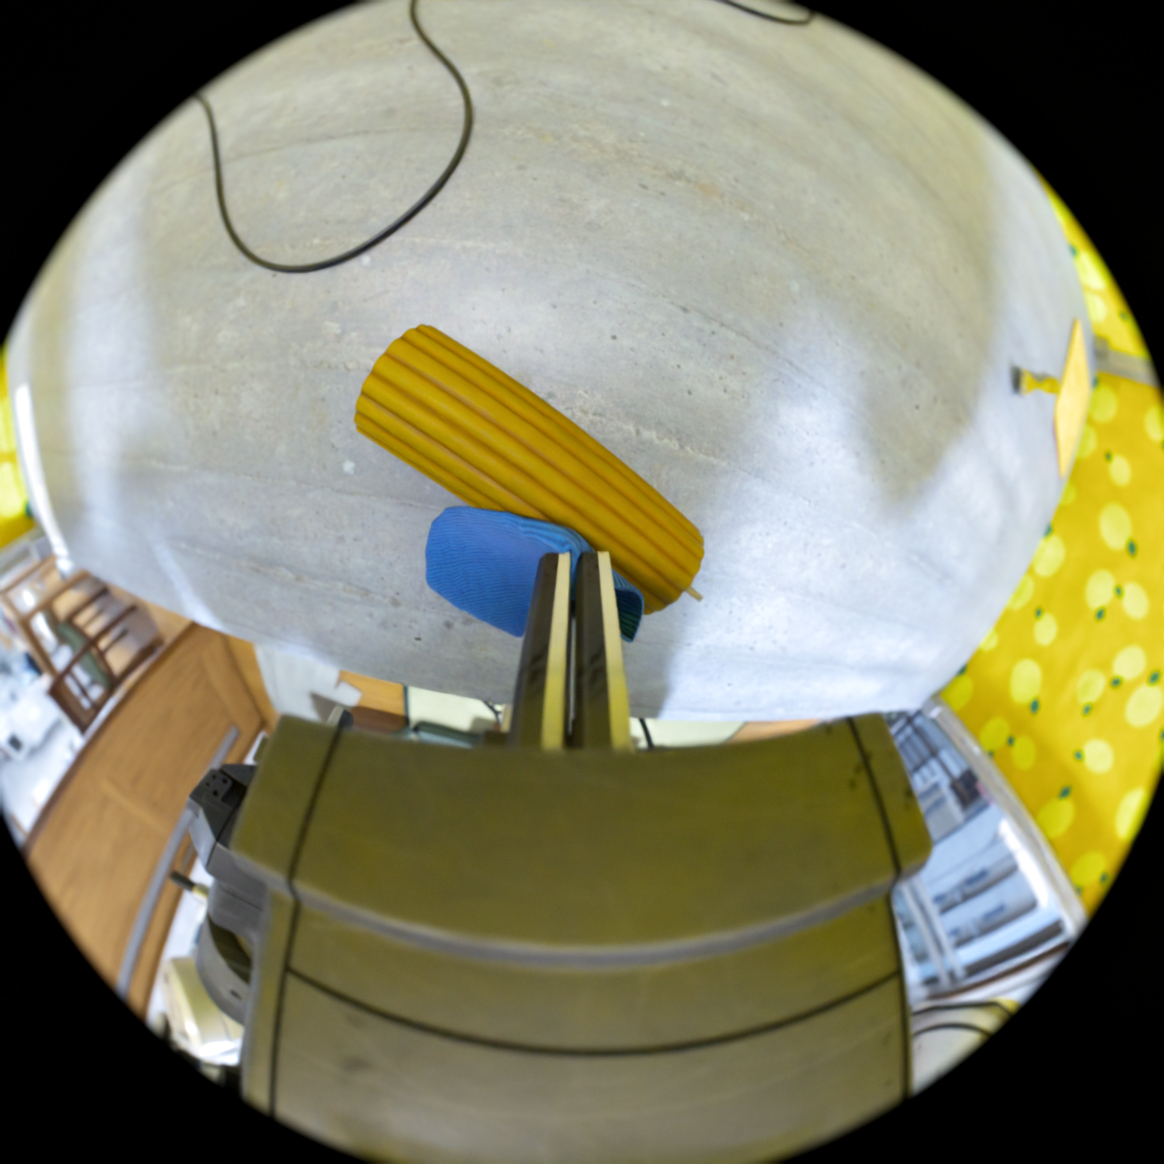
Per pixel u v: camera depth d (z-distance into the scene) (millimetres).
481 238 91
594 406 135
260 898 55
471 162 69
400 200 75
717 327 117
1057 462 141
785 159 63
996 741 235
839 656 245
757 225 88
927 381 122
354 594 174
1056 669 164
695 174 75
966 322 93
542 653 61
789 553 183
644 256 100
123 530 121
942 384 121
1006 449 141
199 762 856
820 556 186
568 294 108
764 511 167
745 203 82
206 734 937
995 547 202
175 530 133
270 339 96
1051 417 113
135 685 560
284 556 156
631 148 69
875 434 143
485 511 112
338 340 105
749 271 101
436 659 204
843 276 96
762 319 114
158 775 584
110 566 131
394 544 161
